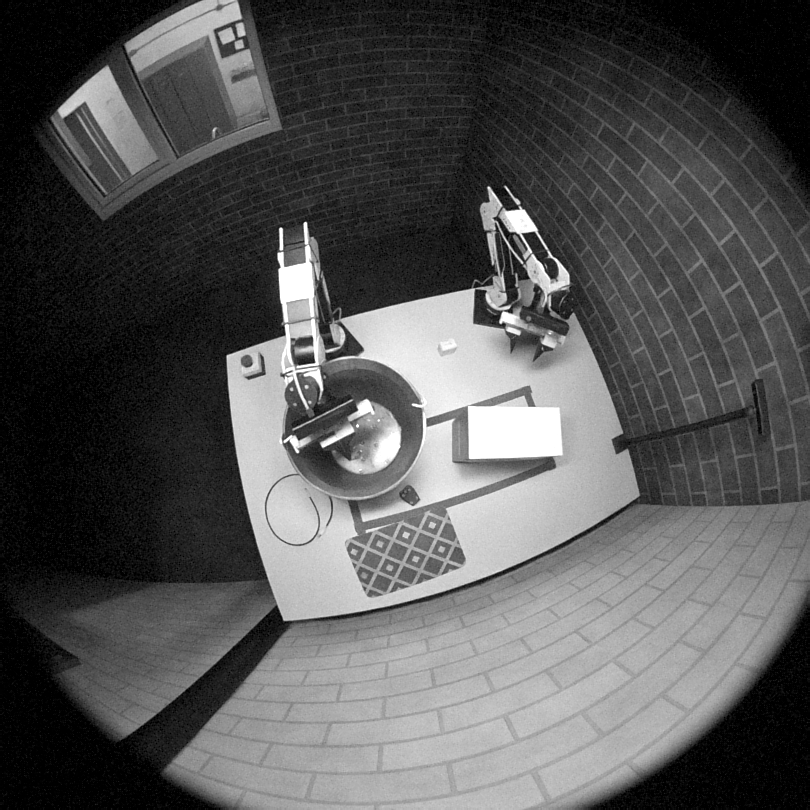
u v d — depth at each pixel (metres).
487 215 0.699
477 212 1.677
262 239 1.745
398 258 2.118
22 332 0.984
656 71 0.234
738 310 0.394
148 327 1.955
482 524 0.783
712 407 0.543
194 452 1.676
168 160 0.891
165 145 0.800
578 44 0.371
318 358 0.522
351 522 0.781
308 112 0.995
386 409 0.870
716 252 0.406
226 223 1.483
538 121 0.803
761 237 0.249
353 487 0.649
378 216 1.905
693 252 0.482
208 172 1.087
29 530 1.173
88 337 1.633
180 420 1.735
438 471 0.827
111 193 0.835
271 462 0.823
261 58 0.615
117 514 1.486
